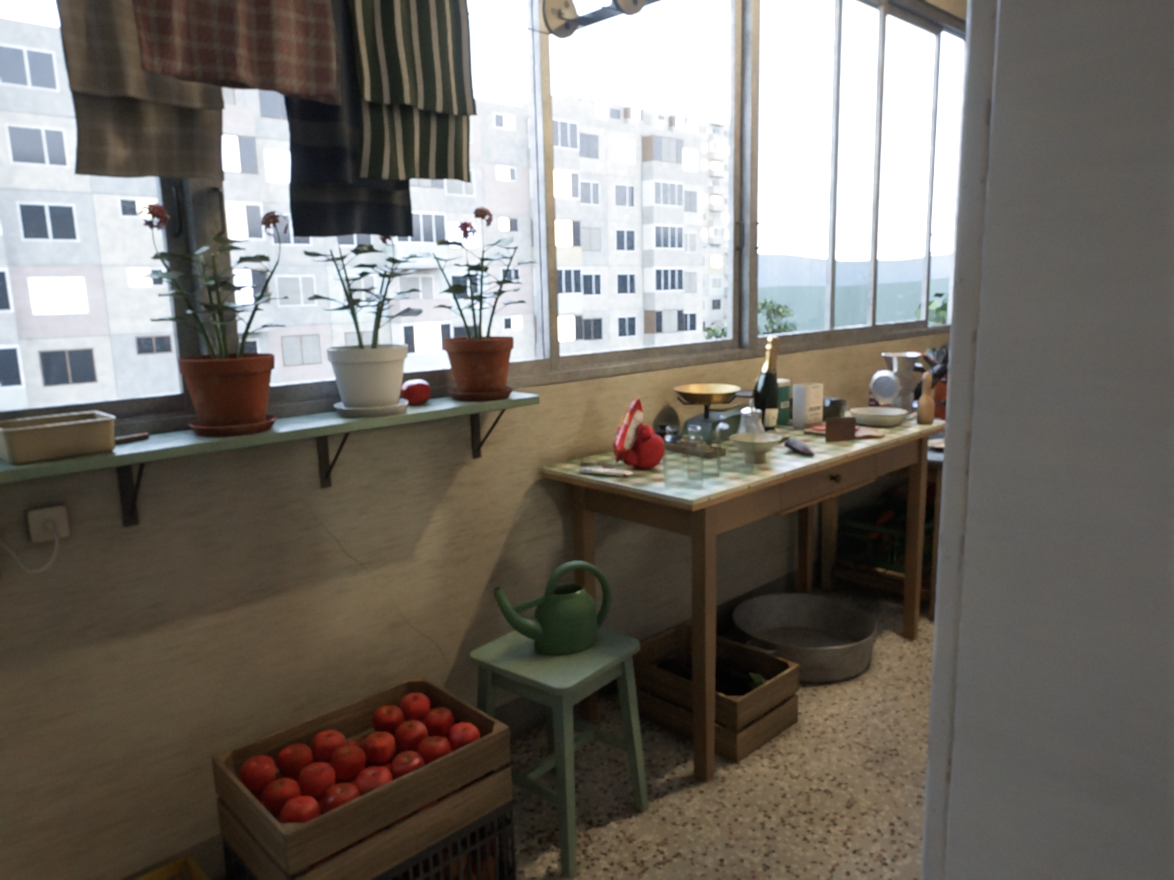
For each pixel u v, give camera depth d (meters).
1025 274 0.309
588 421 2.415
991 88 0.309
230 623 1.744
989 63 0.308
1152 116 0.274
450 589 2.135
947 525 0.344
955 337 0.331
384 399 1.770
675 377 2.667
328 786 1.578
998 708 0.340
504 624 2.278
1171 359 0.280
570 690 1.735
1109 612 0.305
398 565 2.017
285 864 1.401
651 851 1.869
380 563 1.981
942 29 3.810
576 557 2.355
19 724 1.495
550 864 1.834
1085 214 0.292
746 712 2.204
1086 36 0.284
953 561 0.345
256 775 1.591
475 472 2.149
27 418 1.430
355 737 1.988
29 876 1.534
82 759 1.574
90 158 1.195
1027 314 0.310
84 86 1.163
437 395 2.064
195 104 1.262
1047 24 0.292
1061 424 0.307
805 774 2.146
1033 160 0.301
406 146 1.330
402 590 2.033
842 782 2.108
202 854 1.758
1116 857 0.315
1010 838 0.344
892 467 2.688
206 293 1.654
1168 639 0.292
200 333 1.679
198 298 1.659
